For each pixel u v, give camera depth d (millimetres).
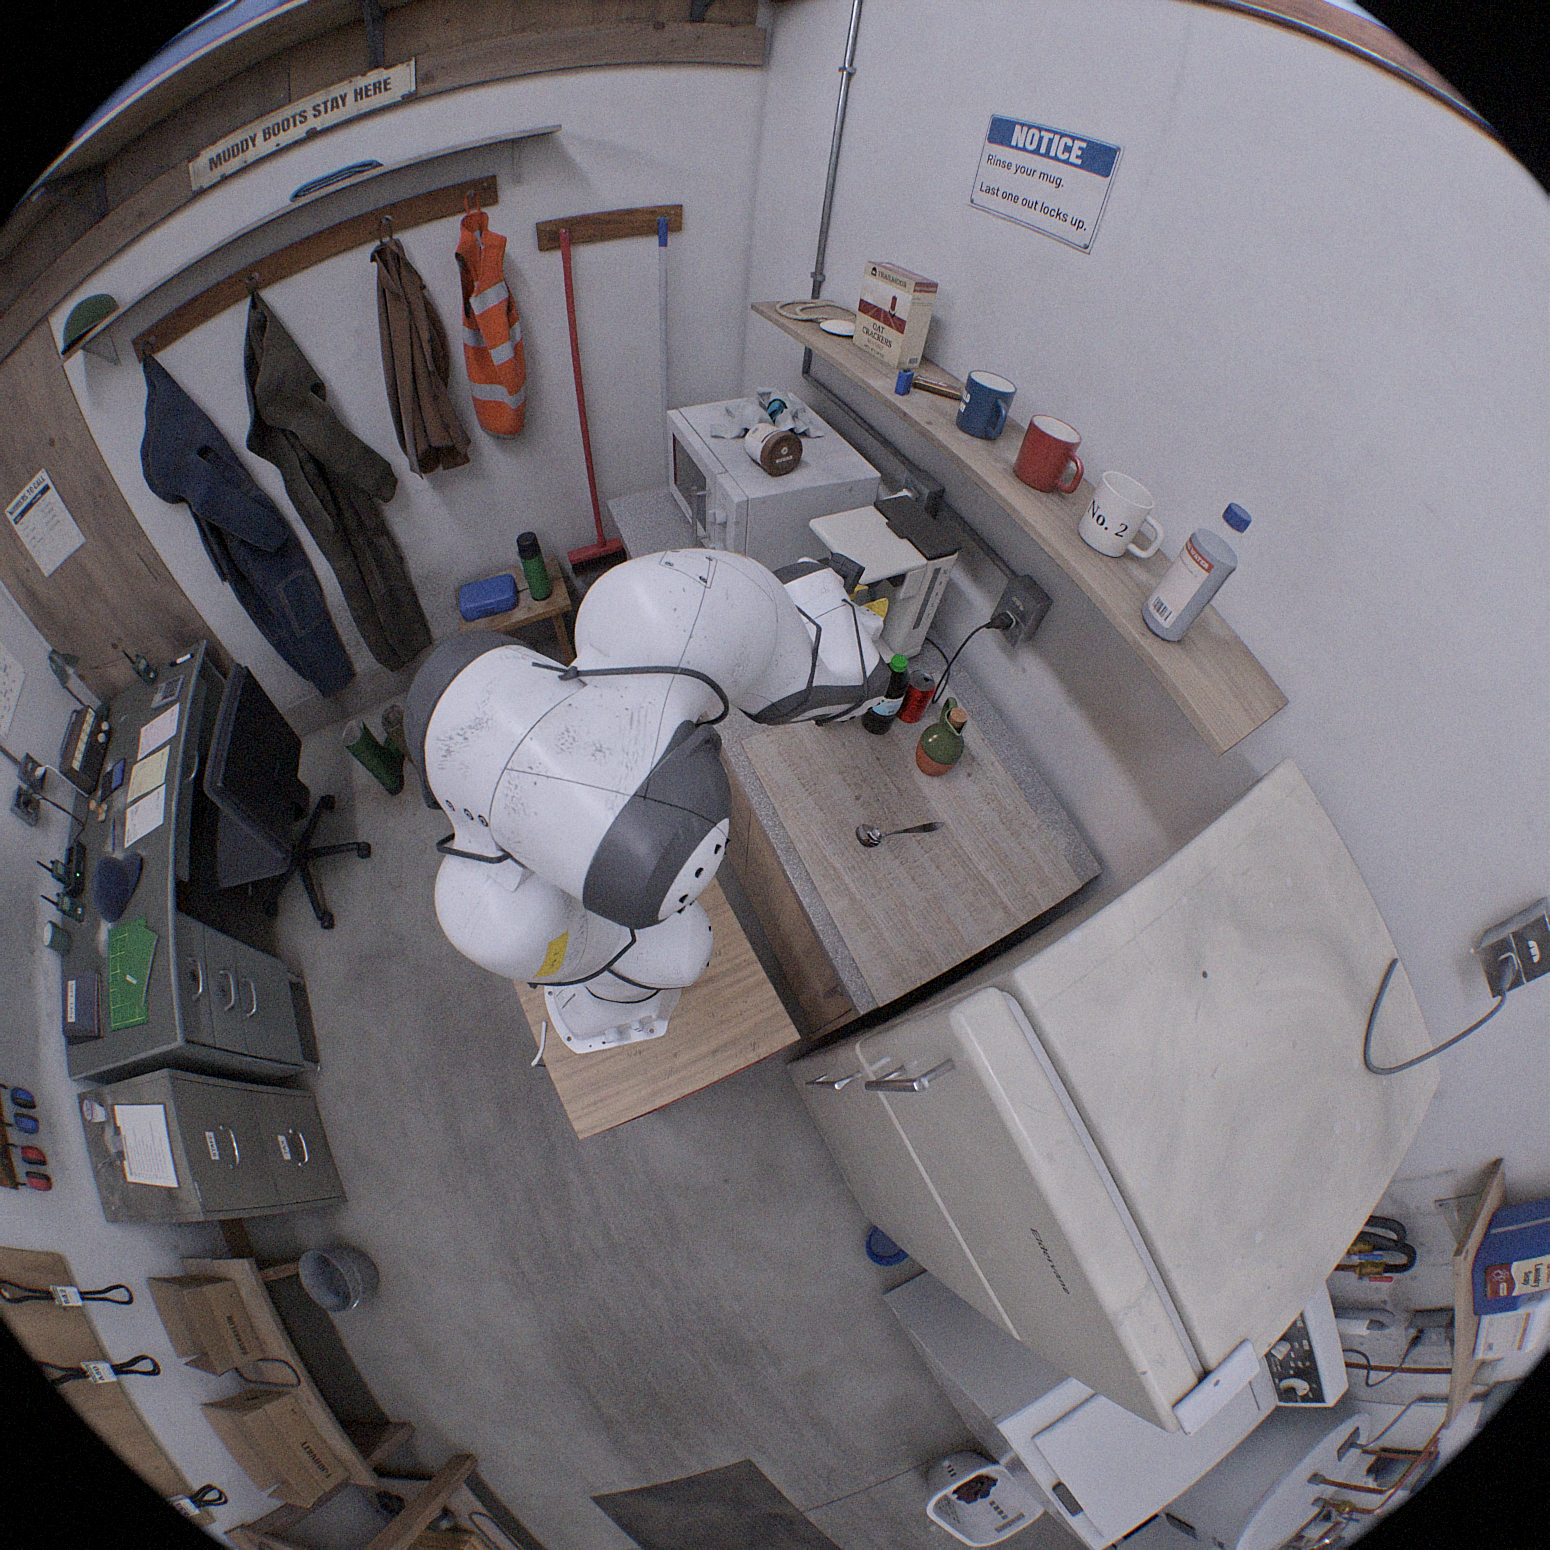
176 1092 760
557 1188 1404
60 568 768
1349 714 538
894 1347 1216
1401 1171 444
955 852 1075
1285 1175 338
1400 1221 411
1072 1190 351
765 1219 1428
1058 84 384
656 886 281
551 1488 770
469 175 812
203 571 1247
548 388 1515
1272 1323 252
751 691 431
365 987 1611
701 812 292
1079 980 436
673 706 319
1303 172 218
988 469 784
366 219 755
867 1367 1176
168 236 376
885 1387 1134
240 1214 741
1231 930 466
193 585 1251
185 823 1125
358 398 1193
